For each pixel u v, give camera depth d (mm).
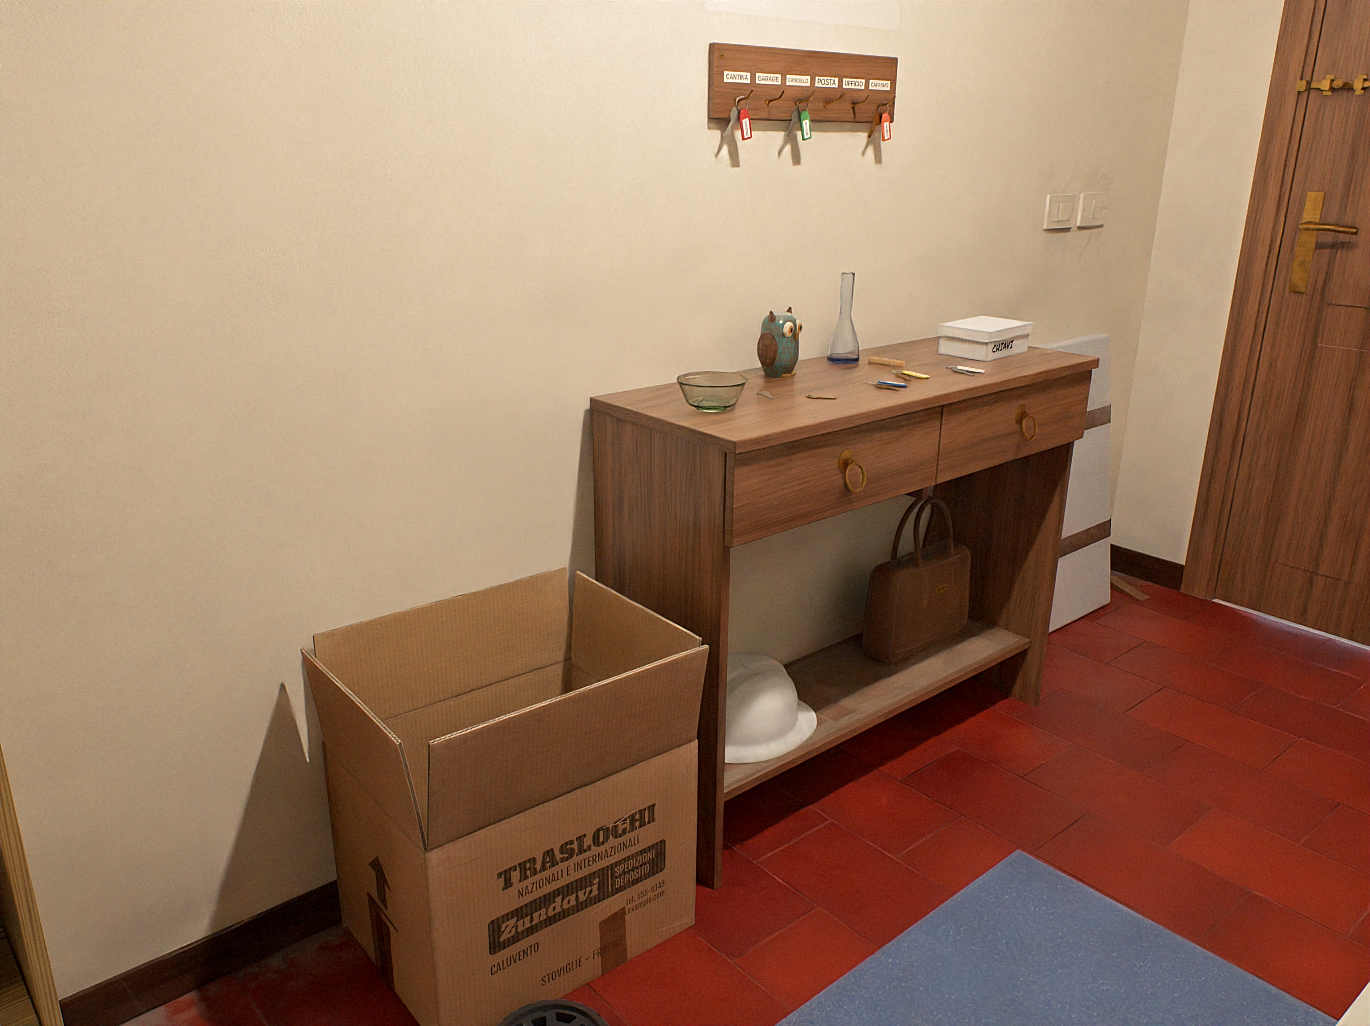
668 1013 1590
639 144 1765
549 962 1584
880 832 2009
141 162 1301
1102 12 2517
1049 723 2389
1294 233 2683
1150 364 3028
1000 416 2017
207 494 1455
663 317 1892
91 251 1291
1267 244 2723
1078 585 2868
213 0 1307
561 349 1769
